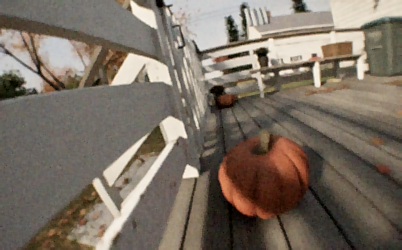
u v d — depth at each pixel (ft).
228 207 1.492
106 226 3.358
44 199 0.351
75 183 0.495
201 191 1.866
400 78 3.959
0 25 0.265
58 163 0.443
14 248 0.204
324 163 1.617
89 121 0.645
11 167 0.274
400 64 4.304
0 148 0.252
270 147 1.322
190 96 2.671
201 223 1.370
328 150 1.826
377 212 0.757
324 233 0.857
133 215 0.785
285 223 1.095
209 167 2.389
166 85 1.858
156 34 1.670
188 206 1.649
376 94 3.178
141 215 0.856
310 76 7.415
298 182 0.976
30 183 0.320
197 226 1.343
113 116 0.834
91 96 0.680
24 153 0.324
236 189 1.134
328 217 0.965
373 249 0.553
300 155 1.109
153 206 1.021
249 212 1.116
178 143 1.909
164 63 1.775
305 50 7.015
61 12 0.487
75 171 0.511
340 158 1.573
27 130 0.346
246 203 1.078
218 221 1.347
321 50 6.574
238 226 1.227
